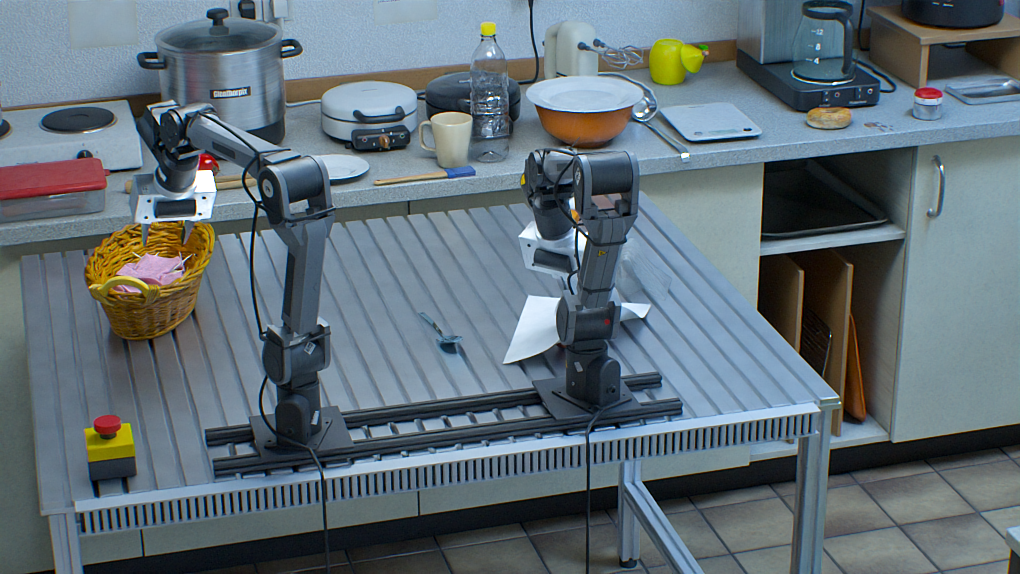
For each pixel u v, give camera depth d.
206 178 2.952
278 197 2.607
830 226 4.198
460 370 3.068
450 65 4.360
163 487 2.724
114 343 3.176
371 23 4.280
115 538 3.955
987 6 4.292
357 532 4.194
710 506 4.365
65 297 3.356
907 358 4.336
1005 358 4.415
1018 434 4.606
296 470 2.791
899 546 4.191
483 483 4.152
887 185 4.284
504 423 2.857
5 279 3.667
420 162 3.899
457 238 3.594
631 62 4.475
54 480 2.744
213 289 3.382
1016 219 4.270
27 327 3.240
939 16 4.300
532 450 2.823
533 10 4.375
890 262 4.317
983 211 4.236
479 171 3.846
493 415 2.921
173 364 3.099
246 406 2.983
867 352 4.493
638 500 3.959
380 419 2.896
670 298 3.325
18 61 4.091
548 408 2.889
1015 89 4.314
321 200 2.661
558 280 3.097
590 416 2.864
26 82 4.114
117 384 3.033
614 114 3.899
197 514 2.724
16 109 4.113
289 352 2.722
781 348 3.132
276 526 4.050
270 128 3.944
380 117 3.899
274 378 2.757
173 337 3.224
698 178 4.003
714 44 4.517
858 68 4.290
